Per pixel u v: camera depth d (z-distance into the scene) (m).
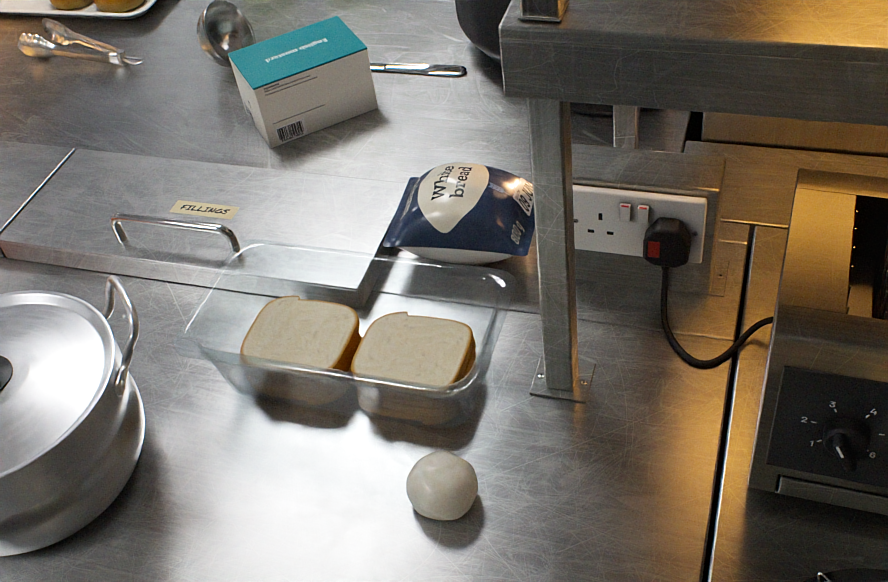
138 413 0.994
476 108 1.425
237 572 0.928
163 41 1.654
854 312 0.872
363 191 1.260
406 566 0.914
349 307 1.085
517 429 1.013
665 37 0.709
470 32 1.446
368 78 1.412
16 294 1.020
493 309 1.137
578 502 0.944
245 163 1.386
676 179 1.033
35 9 1.777
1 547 0.916
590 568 0.894
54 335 0.972
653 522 0.921
